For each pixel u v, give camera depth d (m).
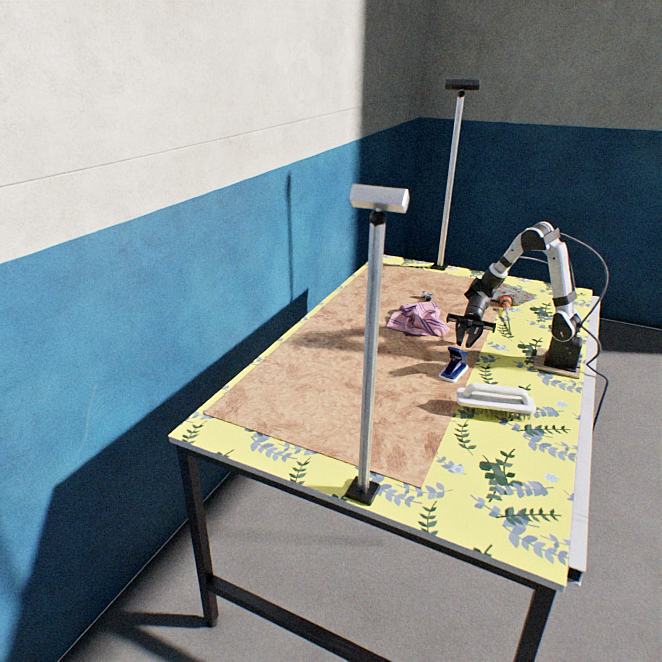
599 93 3.039
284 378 1.519
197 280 1.761
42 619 1.487
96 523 1.588
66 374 1.364
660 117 2.967
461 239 3.753
